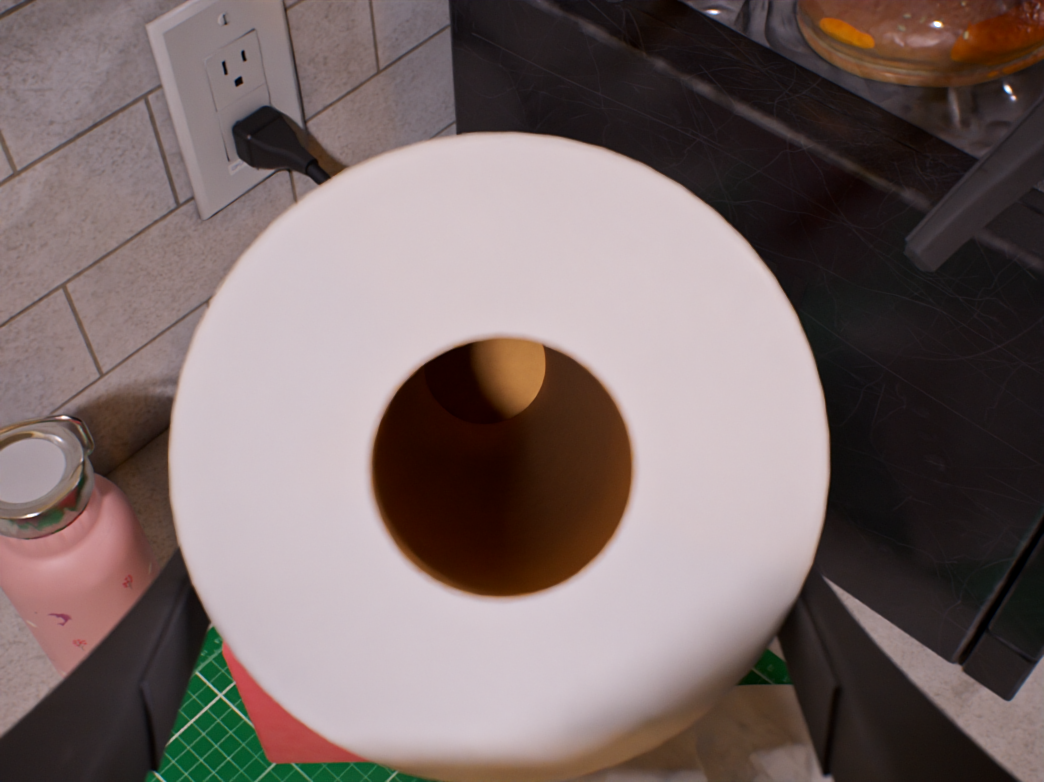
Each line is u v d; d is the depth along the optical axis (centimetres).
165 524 74.8
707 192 57.6
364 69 74.9
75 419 56.6
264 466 19.0
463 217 18.8
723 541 19.4
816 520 19.4
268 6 65.6
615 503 20.4
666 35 55.9
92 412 72.8
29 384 67.8
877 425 59.4
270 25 66.4
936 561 62.7
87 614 61.4
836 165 51.3
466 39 62.9
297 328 18.8
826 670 17.8
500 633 19.4
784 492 19.3
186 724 66.9
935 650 67.5
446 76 81.4
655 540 19.3
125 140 63.8
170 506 75.5
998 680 65.2
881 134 51.9
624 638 19.5
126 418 75.4
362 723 19.4
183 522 19.0
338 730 19.4
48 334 66.9
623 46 55.7
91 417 72.9
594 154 18.8
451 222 18.8
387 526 19.4
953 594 63.4
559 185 18.8
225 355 18.8
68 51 58.3
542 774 19.6
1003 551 58.8
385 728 19.5
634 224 18.9
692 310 19.0
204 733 66.6
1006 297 49.4
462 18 62.1
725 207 57.4
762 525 19.4
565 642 19.4
